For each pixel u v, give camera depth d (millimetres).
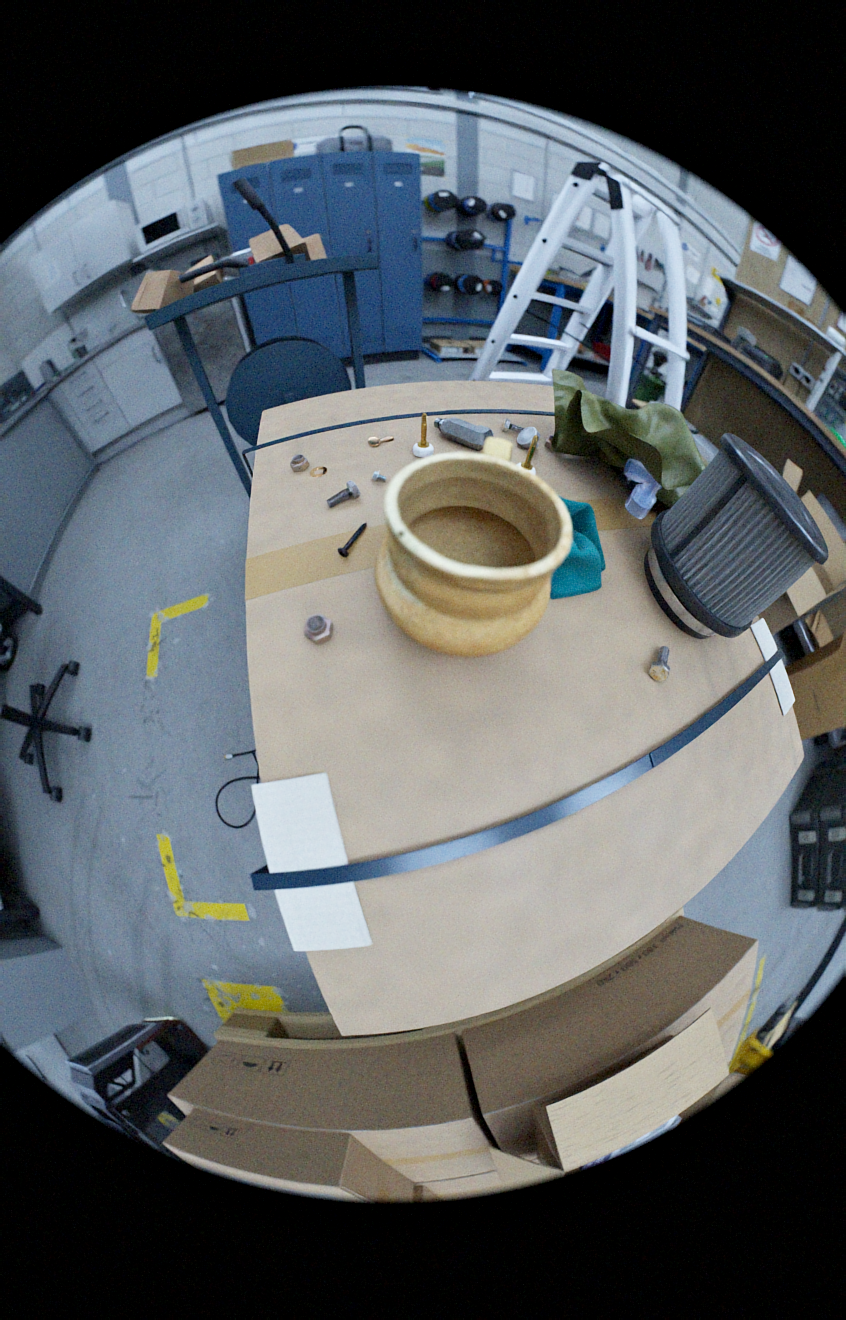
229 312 1017
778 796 130
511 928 136
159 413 1506
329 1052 259
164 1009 327
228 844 609
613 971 301
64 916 407
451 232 886
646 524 267
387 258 950
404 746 190
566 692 198
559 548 122
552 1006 284
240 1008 386
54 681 702
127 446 1591
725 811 142
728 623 163
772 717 166
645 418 195
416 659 213
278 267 272
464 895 149
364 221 658
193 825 624
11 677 815
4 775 608
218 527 1036
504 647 162
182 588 926
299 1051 255
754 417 649
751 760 154
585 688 199
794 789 464
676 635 212
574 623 220
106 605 928
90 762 678
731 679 189
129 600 927
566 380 252
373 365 1741
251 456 1237
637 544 254
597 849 152
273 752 190
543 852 156
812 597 363
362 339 1526
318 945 132
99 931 423
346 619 228
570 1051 144
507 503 169
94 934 411
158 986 373
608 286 444
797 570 88
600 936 122
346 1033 100
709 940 202
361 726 196
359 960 131
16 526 799
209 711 751
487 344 883
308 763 187
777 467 659
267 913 536
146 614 893
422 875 156
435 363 1741
